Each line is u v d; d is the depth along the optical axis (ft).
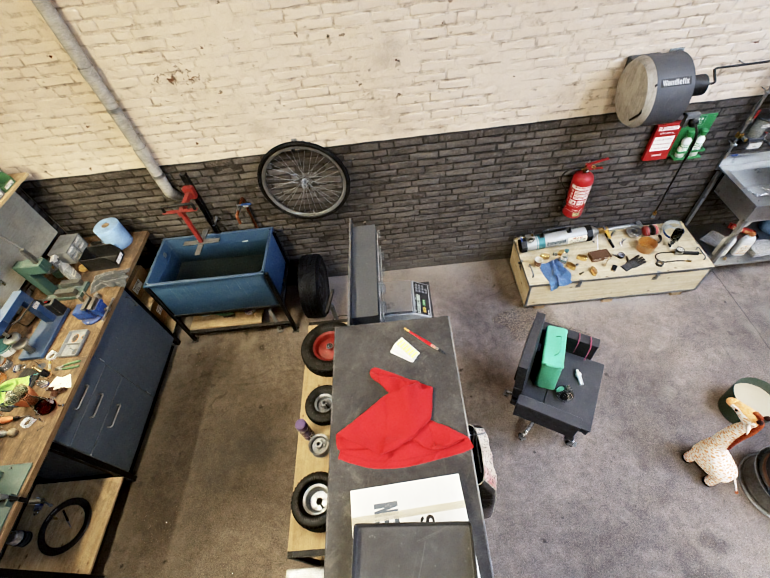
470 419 9.966
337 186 10.484
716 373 10.106
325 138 9.392
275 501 9.228
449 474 3.644
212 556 8.674
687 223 12.037
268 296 10.713
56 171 9.686
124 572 8.650
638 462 9.022
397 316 7.823
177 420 10.687
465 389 10.460
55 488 9.377
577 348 8.792
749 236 10.907
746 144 10.194
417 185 10.621
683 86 7.522
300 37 7.714
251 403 10.786
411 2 7.380
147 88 8.304
